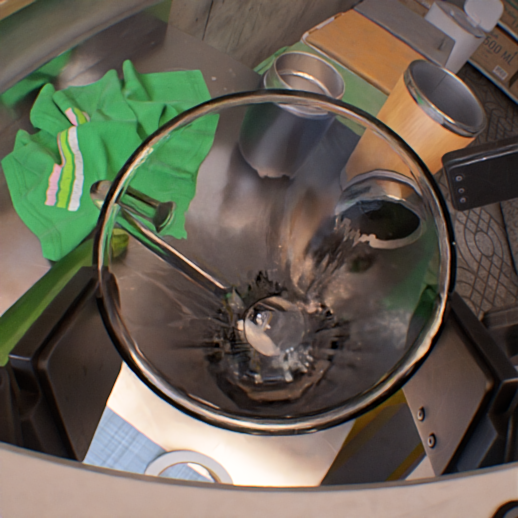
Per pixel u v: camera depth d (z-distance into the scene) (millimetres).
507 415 61
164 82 441
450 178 144
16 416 51
